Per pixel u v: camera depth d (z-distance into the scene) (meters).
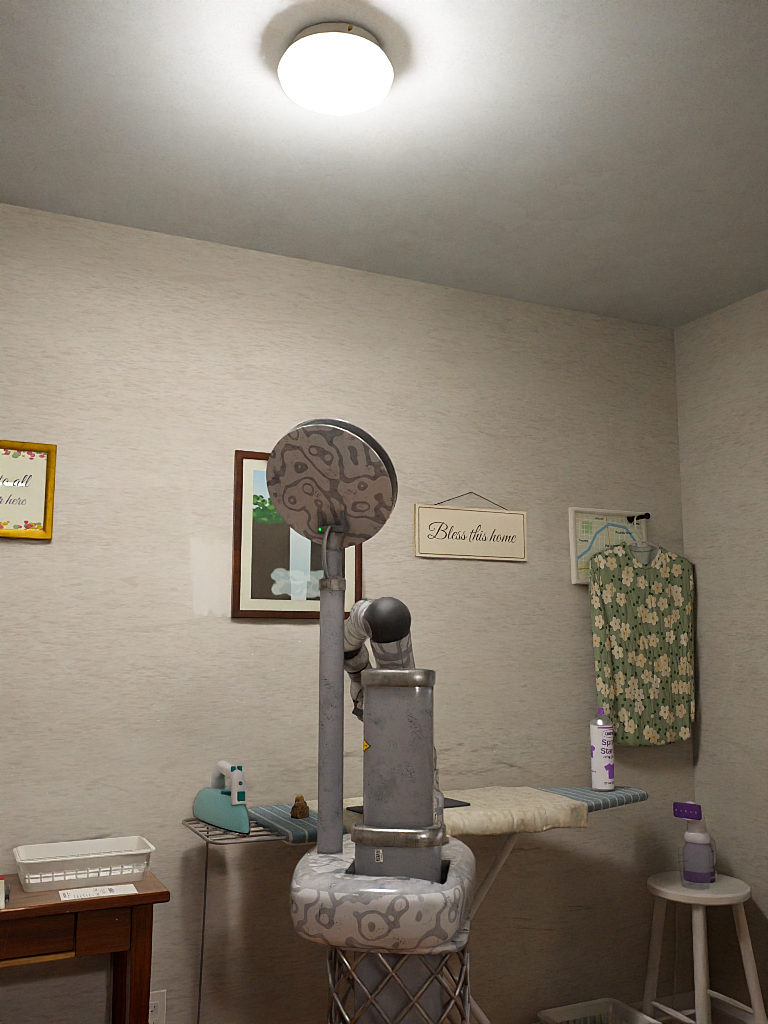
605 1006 2.798
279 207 2.431
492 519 2.918
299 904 1.646
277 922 2.476
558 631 2.982
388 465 1.891
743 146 2.133
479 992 2.702
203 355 2.589
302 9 1.673
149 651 2.423
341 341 2.780
